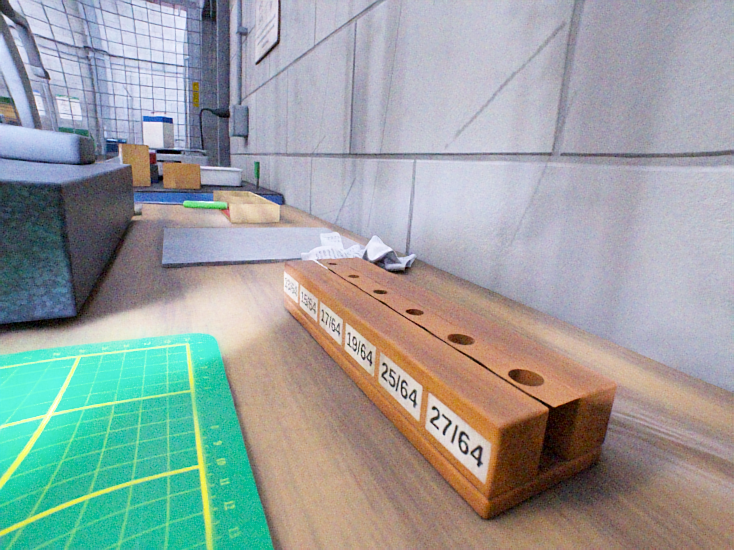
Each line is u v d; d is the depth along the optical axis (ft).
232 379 0.633
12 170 0.882
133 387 0.575
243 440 0.483
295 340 0.785
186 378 0.610
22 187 0.679
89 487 0.403
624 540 0.395
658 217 0.800
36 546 0.359
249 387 0.614
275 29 3.405
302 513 0.396
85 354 0.658
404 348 0.519
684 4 0.769
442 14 1.395
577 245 0.972
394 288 0.775
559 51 0.985
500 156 1.186
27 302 0.717
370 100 1.923
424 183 1.546
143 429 0.488
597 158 0.913
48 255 0.713
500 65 1.166
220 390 0.585
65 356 0.648
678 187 0.766
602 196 0.907
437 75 1.441
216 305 0.944
